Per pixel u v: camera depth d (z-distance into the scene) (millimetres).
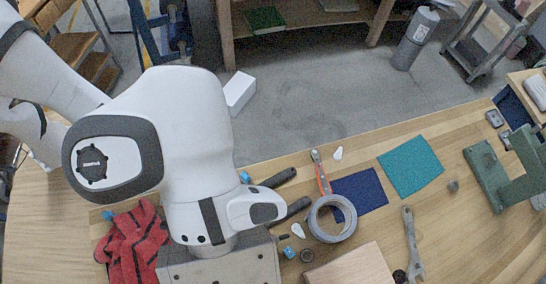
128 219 544
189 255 259
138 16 1138
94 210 563
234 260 260
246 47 2116
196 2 2438
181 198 223
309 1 2080
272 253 274
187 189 222
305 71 2019
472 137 736
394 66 2130
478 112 792
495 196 617
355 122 1820
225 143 238
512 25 1440
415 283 516
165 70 207
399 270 534
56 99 263
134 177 197
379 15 1925
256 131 1736
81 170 186
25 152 701
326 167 656
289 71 2008
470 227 594
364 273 498
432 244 572
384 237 579
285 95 1892
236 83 1732
